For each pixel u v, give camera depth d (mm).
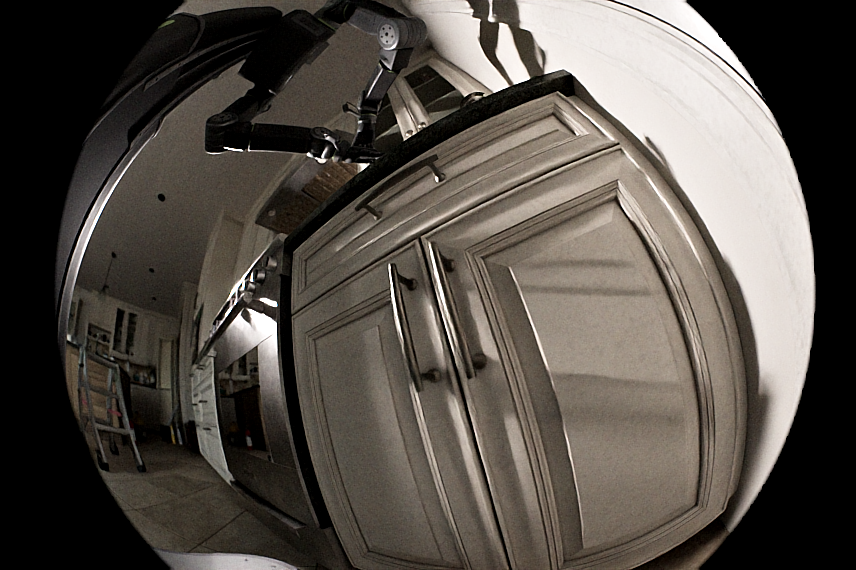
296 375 414
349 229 448
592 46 142
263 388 418
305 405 390
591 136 252
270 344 431
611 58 131
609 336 202
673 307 175
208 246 1889
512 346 255
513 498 198
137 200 860
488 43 440
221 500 509
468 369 223
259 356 452
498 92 317
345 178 1208
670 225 184
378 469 283
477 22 370
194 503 343
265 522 370
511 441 222
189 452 1215
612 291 210
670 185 198
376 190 348
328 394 362
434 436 262
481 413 248
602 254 223
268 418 389
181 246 1735
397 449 279
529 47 300
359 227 422
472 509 214
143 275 1609
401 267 353
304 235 502
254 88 422
